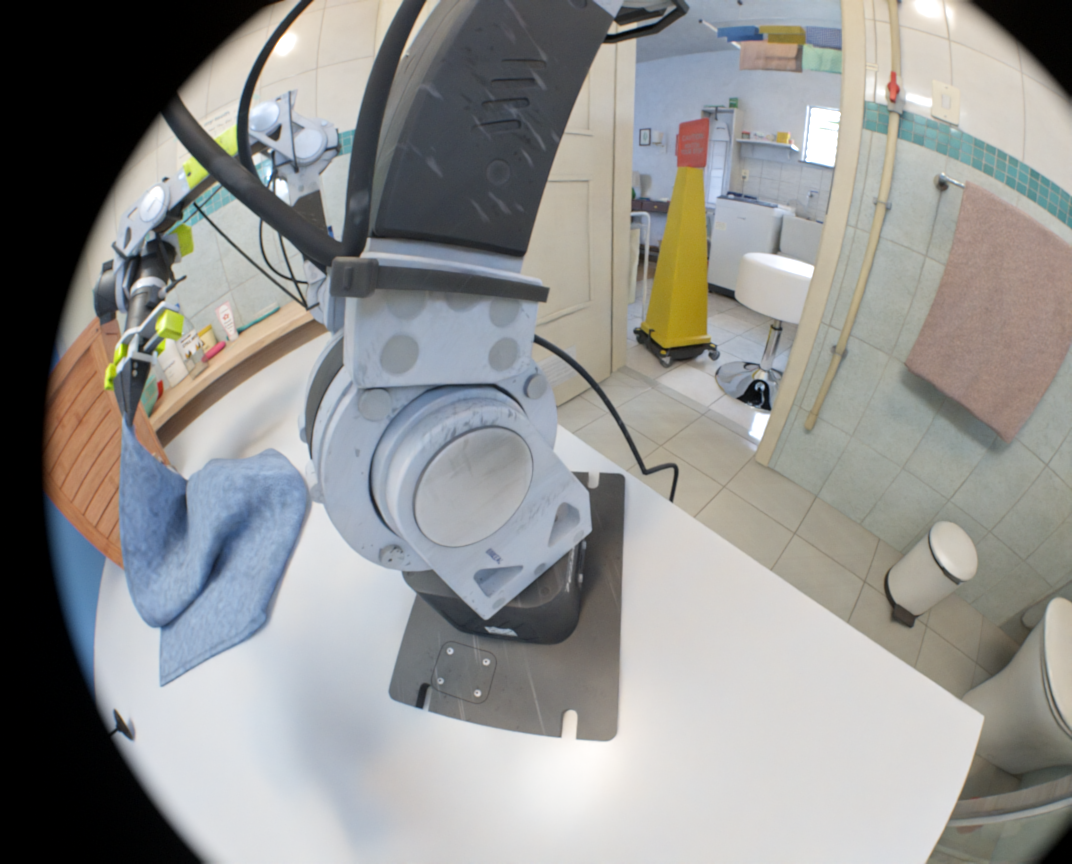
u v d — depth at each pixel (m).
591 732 0.133
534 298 0.070
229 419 0.336
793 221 2.026
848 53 0.276
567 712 0.146
